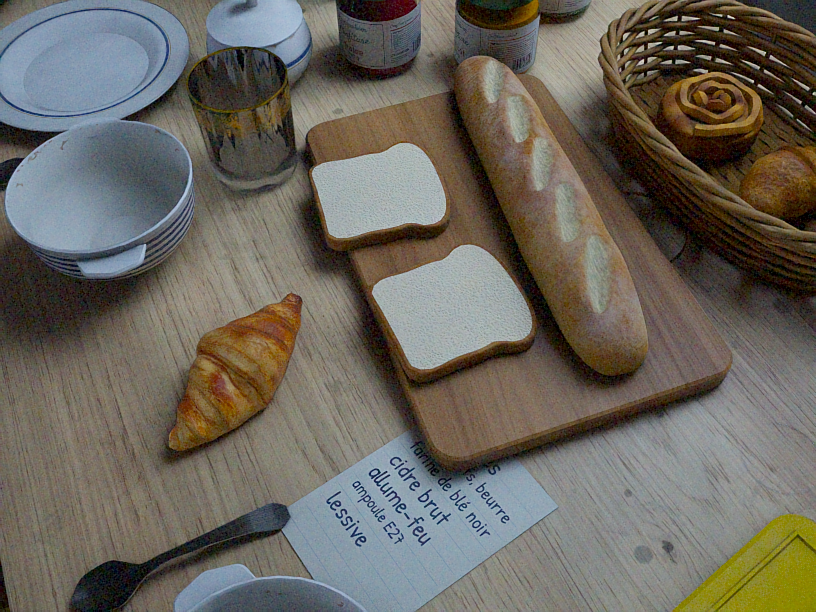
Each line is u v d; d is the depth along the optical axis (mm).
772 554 503
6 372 610
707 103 696
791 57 717
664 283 620
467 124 704
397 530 531
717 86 709
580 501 541
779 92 735
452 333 583
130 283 656
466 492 545
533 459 559
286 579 442
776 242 592
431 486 548
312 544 527
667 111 706
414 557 521
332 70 805
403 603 504
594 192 677
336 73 802
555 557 519
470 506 540
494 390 569
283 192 711
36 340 626
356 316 632
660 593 505
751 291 637
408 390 572
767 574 498
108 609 500
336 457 563
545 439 557
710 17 740
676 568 513
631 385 569
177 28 821
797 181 635
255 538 531
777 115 739
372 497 545
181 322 633
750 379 591
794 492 541
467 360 574
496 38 738
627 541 524
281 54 738
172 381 602
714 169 704
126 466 563
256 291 649
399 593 508
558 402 563
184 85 797
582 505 539
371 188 668
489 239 650
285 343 589
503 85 684
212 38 739
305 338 621
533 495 543
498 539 526
